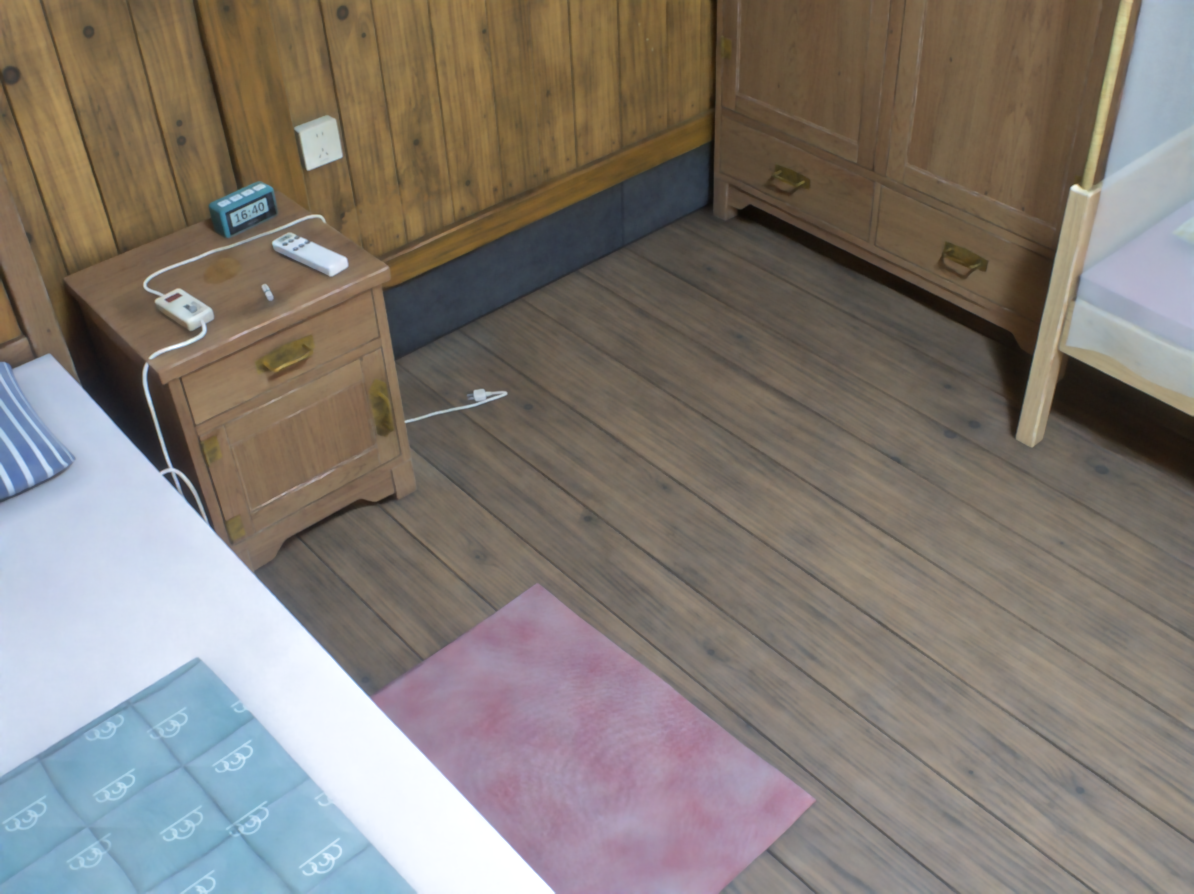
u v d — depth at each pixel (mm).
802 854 2005
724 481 2694
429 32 2695
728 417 2859
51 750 1617
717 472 2717
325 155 2626
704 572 2492
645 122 3268
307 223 2481
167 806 1538
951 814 2051
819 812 2064
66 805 1542
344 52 2579
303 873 1462
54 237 2351
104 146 2332
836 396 2903
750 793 2090
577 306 3225
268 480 2420
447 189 2935
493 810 2084
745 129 3292
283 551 2580
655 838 2032
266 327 2226
